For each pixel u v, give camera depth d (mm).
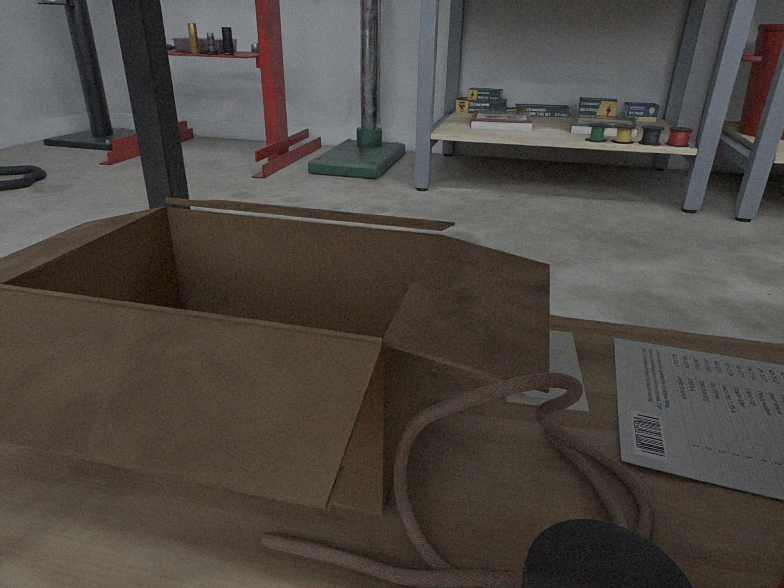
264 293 619
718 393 555
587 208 1843
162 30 707
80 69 2493
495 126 1987
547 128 2023
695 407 534
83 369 350
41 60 2618
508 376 349
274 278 608
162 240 604
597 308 1200
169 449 306
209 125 2784
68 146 2526
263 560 378
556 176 2217
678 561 383
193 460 301
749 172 1680
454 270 471
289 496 283
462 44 2363
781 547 396
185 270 632
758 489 441
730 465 465
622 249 1515
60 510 414
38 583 361
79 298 390
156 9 692
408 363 441
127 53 695
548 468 460
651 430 502
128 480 441
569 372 583
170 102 739
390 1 2362
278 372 338
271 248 593
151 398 331
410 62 2442
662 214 1796
